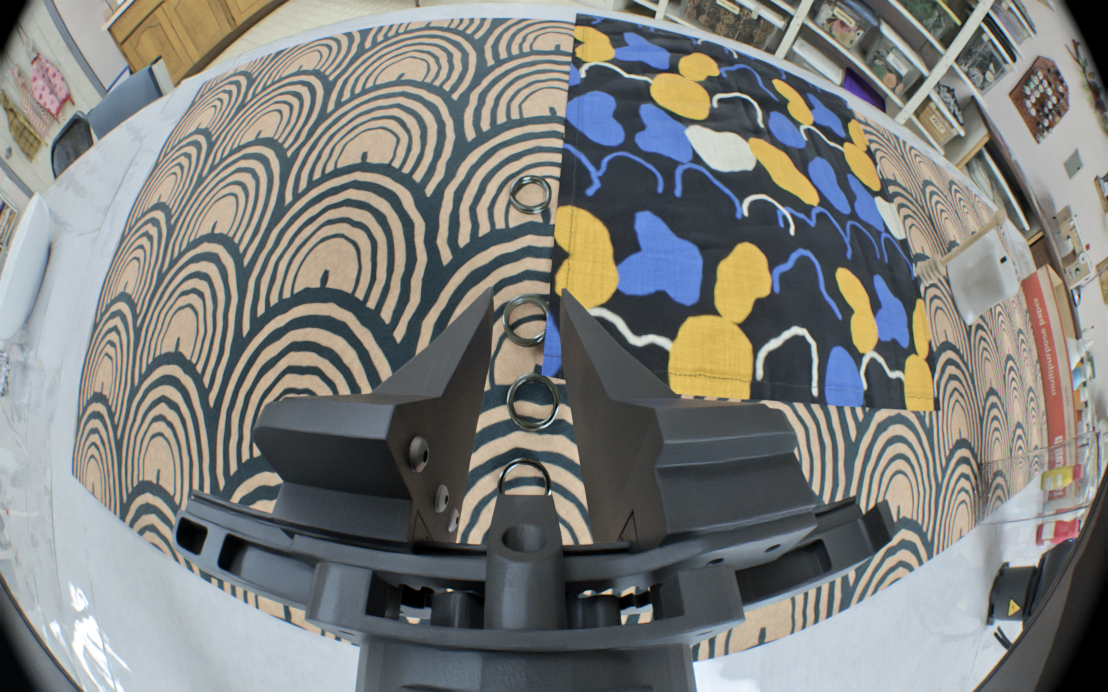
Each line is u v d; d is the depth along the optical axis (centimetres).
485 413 17.0
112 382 15.3
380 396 6.7
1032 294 23.2
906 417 17.8
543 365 17.1
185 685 9.8
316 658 12.8
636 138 22.4
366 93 23.3
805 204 22.1
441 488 7.6
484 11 28.1
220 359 16.8
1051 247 40.0
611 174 21.3
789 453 5.5
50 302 16.6
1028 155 44.9
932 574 14.4
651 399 7.4
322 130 22.1
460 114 22.6
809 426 17.4
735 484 5.1
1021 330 22.4
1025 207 54.7
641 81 24.6
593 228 20.0
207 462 14.9
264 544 5.4
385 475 5.4
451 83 23.7
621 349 9.2
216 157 21.6
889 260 21.5
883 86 85.0
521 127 22.4
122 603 10.4
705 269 19.7
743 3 102.3
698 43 27.6
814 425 17.4
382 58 24.9
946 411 18.0
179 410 15.6
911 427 17.6
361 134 21.9
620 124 22.8
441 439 7.6
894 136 28.3
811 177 23.1
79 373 15.2
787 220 21.4
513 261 19.3
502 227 19.9
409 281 18.7
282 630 13.0
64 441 12.9
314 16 151.9
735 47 29.1
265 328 17.5
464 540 15.2
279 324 17.6
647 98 23.9
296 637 13.0
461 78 23.9
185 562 12.8
